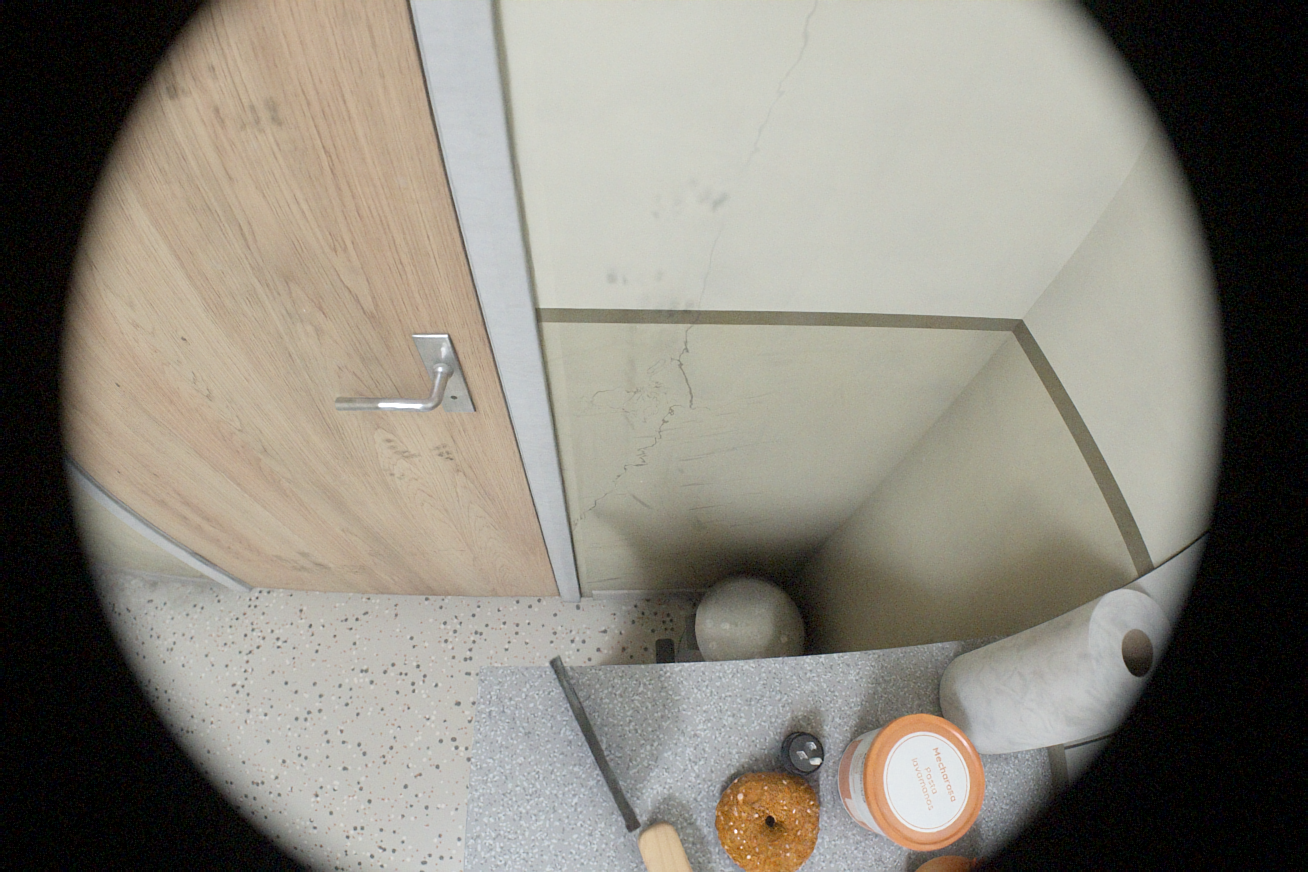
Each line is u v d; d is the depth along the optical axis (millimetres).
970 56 339
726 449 785
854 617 984
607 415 698
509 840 417
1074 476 490
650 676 514
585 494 893
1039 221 458
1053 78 346
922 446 778
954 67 347
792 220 458
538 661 1315
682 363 614
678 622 1397
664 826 407
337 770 1111
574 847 417
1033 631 415
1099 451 460
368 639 1312
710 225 460
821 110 377
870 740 430
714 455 798
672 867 387
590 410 687
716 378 641
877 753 400
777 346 596
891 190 434
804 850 396
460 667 1291
